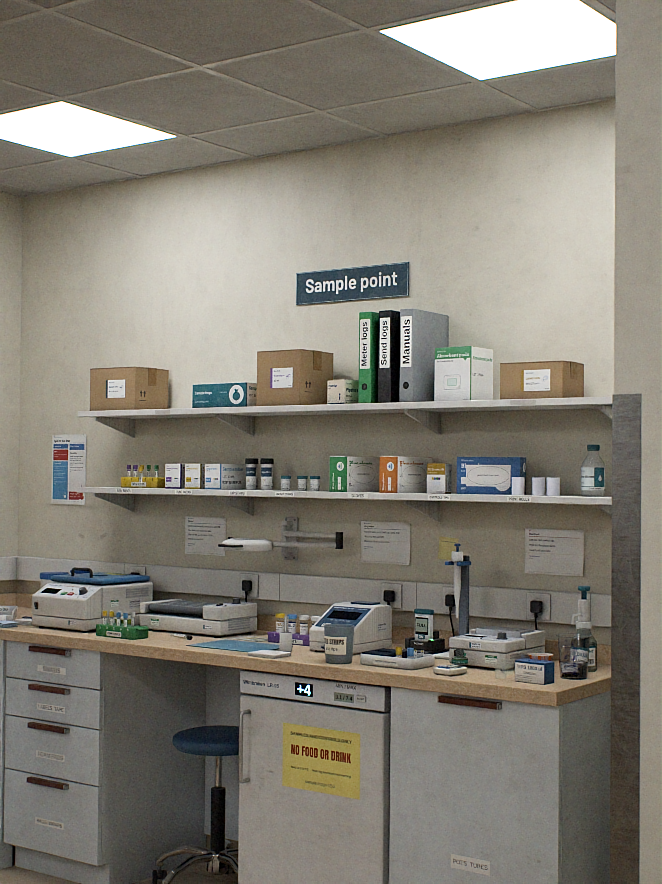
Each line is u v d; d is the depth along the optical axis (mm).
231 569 5230
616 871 1925
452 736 3950
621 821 1923
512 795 3830
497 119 4588
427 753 3999
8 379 5919
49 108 4520
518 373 4275
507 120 4565
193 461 5359
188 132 4830
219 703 5210
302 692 4282
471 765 3911
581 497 4088
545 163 4477
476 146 4633
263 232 5177
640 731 1911
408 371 4480
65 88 4290
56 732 4896
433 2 3476
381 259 4853
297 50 3881
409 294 4779
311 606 5000
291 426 5075
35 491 5895
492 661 4117
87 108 4509
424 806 4001
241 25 3669
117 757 4872
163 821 5063
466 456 4627
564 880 3770
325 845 4212
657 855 1892
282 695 4330
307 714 4266
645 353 1921
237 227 5254
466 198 4652
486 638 4180
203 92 4320
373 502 4848
